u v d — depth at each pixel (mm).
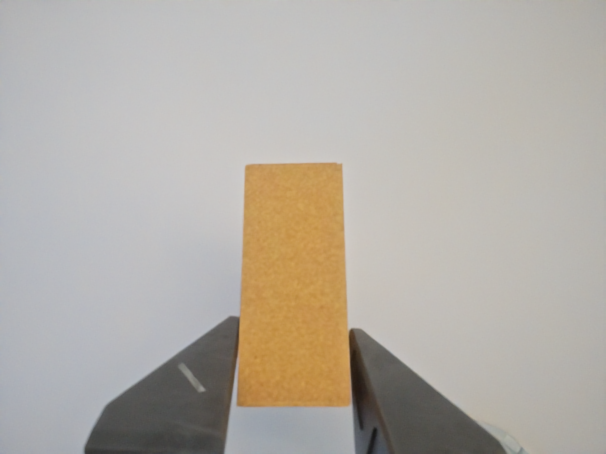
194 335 243
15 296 241
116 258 247
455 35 279
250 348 143
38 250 245
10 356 237
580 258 263
